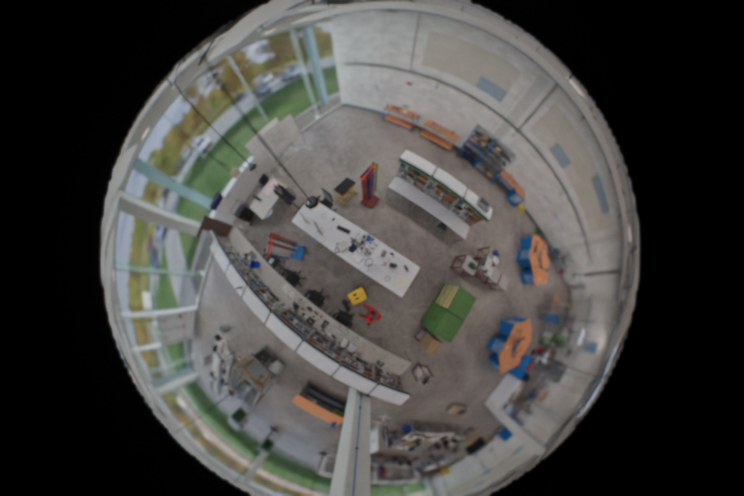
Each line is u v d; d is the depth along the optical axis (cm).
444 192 347.0
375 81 369.9
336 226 388.6
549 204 317.3
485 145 373.7
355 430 124.5
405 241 458.7
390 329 416.7
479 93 205.9
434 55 144.0
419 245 456.8
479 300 425.9
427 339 341.5
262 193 410.9
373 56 228.2
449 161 516.0
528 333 310.3
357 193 484.8
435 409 347.1
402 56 197.4
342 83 425.0
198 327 383.6
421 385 376.8
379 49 184.6
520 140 246.7
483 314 416.8
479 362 382.3
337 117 567.3
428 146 528.2
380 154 514.8
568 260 335.0
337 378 232.7
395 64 247.7
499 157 386.3
